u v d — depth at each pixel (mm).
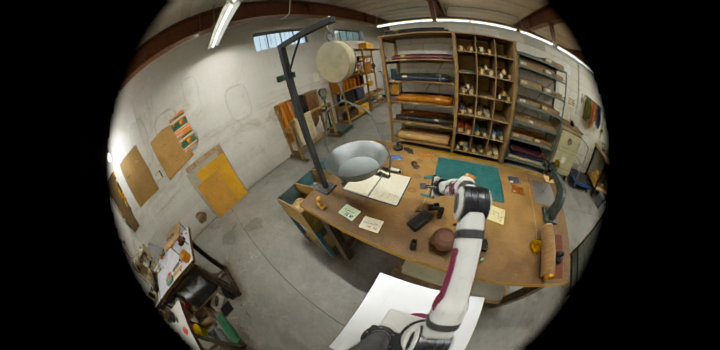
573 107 705
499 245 461
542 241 325
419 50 2171
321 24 389
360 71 4071
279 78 2655
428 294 422
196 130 1607
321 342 687
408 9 2714
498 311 531
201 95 1529
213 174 1952
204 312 588
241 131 2324
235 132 2230
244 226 1861
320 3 1931
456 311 141
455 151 2492
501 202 630
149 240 672
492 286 647
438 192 584
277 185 2564
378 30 4911
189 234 851
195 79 1338
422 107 2784
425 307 381
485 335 396
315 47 3092
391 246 623
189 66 1148
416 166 1026
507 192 664
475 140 2250
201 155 1758
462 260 193
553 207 376
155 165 992
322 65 483
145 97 577
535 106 1209
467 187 251
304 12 1842
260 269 1313
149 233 718
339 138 3626
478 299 326
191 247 732
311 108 3254
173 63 853
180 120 1307
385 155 669
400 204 804
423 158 1086
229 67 1777
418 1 2103
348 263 1352
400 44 2272
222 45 1487
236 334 542
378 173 657
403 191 865
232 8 691
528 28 1020
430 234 626
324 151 3246
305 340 691
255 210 2119
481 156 2239
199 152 1719
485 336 387
